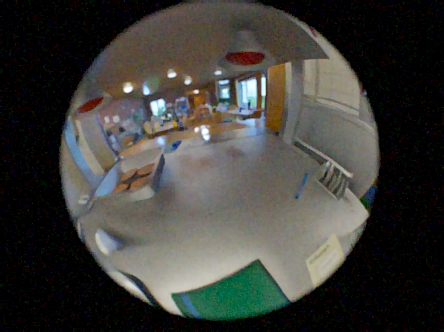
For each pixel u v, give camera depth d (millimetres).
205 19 56
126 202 197
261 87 3241
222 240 136
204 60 2286
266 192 214
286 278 51
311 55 99
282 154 343
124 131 3072
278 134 574
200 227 160
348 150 158
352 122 114
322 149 294
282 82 376
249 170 289
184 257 107
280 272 66
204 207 200
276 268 74
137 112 4700
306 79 360
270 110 571
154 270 73
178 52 174
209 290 54
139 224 150
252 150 387
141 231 136
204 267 94
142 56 119
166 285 53
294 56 155
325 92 348
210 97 6790
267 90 542
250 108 4836
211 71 3618
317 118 280
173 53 171
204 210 193
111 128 2510
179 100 6669
